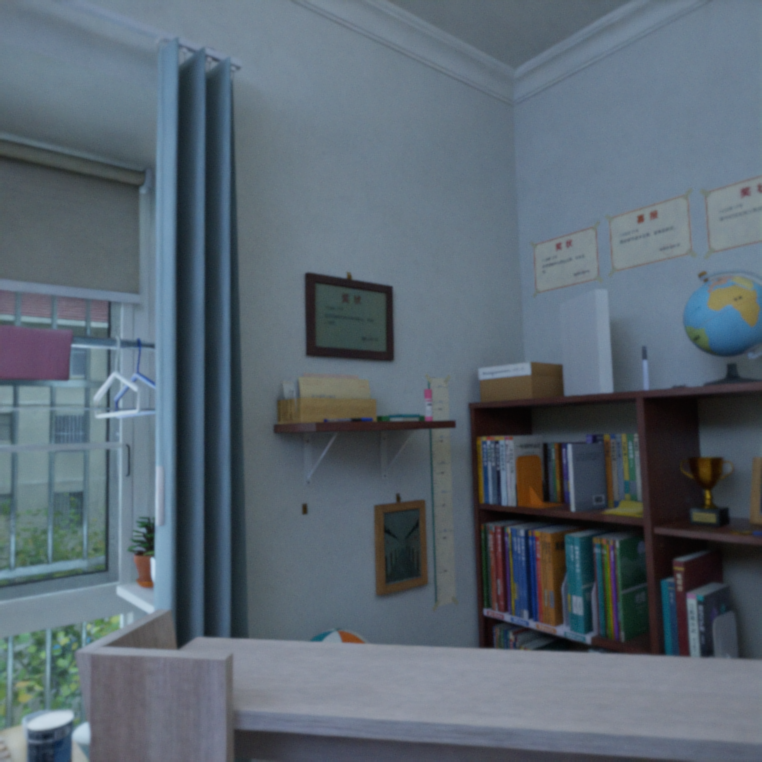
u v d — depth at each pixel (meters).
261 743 0.705
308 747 0.694
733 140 1.730
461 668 0.702
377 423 1.557
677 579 1.515
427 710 0.599
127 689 0.617
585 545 1.721
